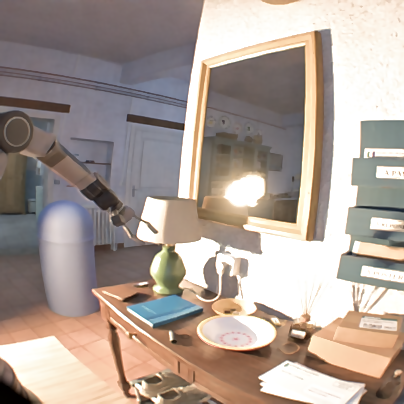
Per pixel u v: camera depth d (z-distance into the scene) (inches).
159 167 176.79
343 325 23.15
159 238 37.73
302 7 35.07
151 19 97.85
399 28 25.94
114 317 35.59
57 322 64.39
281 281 36.14
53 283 69.19
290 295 35.00
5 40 96.22
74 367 19.79
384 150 27.71
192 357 23.88
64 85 127.72
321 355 23.33
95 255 138.47
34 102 116.99
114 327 38.21
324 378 19.34
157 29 107.64
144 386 34.42
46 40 106.47
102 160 156.40
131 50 130.75
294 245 35.35
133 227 165.45
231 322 31.29
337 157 32.20
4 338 46.55
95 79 140.10
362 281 26.32
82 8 82.30
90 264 77.11
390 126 27.48
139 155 165.69
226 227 43.17
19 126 14.44
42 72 115.78
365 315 24.94
